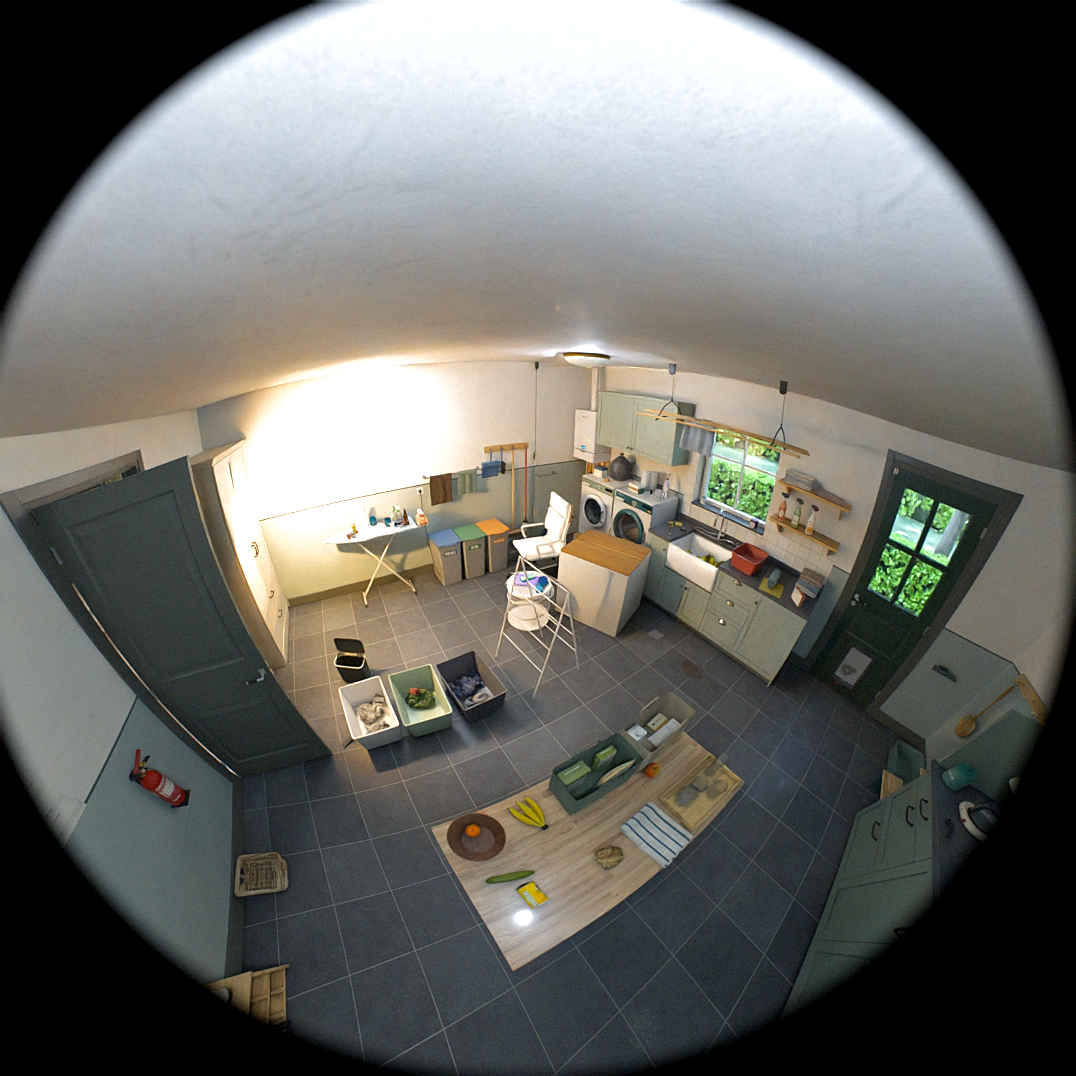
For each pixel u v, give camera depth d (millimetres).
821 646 2204
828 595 2148
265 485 2857
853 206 90
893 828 523
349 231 248
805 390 1645
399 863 1147
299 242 231
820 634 2214
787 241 183
